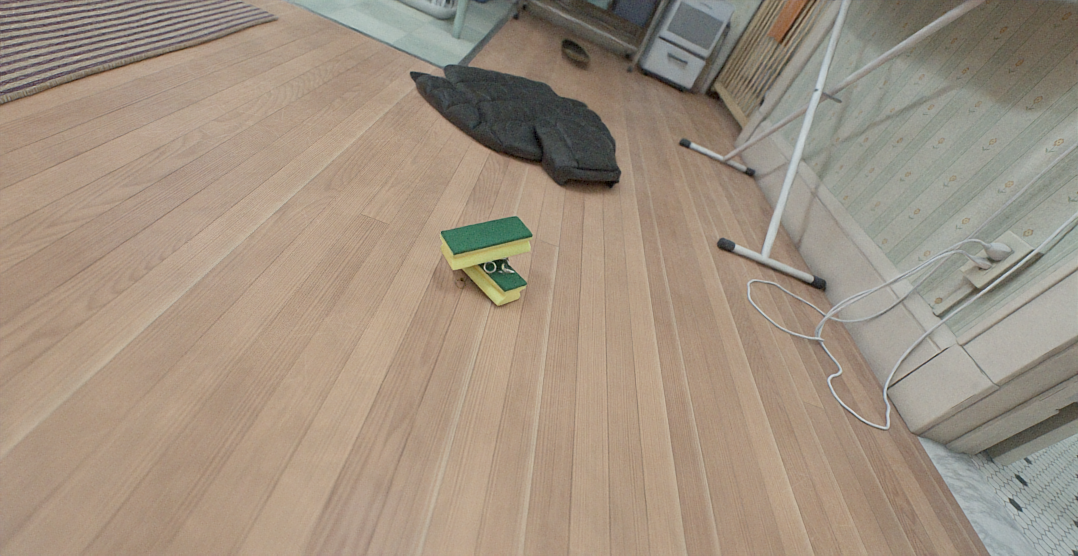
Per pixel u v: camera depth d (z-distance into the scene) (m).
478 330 0.750
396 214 0.889
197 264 0.641
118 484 0.434
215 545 0.429
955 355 0.975
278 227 0.749
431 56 1.603
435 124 1.232
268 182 0.818
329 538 0.466
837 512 0.755
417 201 0.946
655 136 1.916
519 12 2.512
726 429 0.799
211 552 0.424
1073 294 0.825
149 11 1.085
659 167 1.655
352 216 0.837
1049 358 0.841
